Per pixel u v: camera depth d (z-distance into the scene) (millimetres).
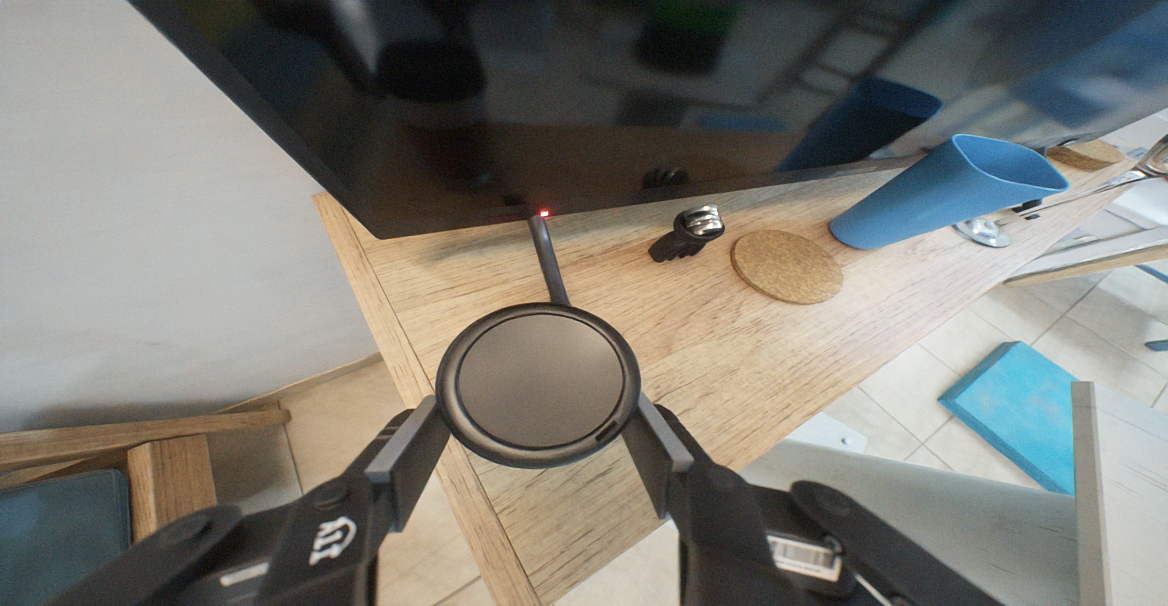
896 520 343
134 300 267
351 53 80
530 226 185
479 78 95
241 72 78
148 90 152
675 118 133
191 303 299
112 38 133
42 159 159
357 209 138
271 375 548
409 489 69
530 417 78
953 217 207
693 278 232
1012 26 131
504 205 162
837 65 127
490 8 78
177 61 147
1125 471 216
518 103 107
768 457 543
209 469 449
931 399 827
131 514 364
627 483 157
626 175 164
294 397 680
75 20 125
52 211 181
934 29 122
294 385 631
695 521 51
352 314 465
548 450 72
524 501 149
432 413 84
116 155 170
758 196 292
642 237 249
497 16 81
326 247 308
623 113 123
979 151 206
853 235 254
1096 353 965
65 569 297
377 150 110
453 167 127
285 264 305
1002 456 764
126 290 254
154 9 64
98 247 212
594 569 139
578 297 213
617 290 220
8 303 221
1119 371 936
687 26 96
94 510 337
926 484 341
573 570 138
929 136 211
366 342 599
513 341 89
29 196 170
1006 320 1000
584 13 85
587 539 144
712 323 213
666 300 219
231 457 612
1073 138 293
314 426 654
